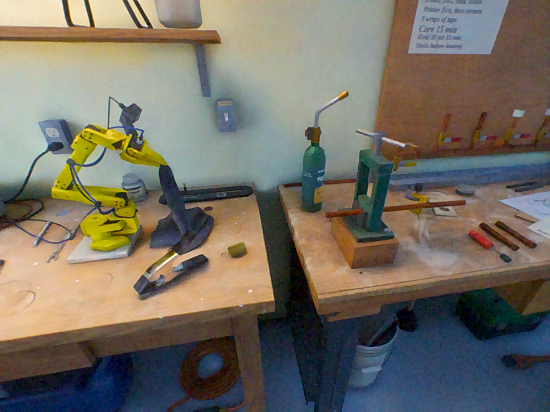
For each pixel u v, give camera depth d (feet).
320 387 2.950
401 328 4.952
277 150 3.420
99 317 1.736
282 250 4.299
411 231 2.716
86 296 1.885
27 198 3.143
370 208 2.092
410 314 4.893
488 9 2.968
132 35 1.836
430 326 5.036
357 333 2.512
